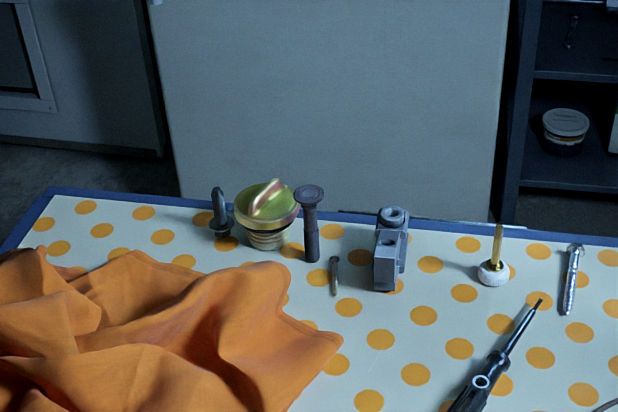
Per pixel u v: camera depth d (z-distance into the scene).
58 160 2.418
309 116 1.668
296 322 0.586
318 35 1.550
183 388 0.517
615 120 1.946
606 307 0.582
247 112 1.696
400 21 1.496
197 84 1.679
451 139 1.628
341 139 1.686
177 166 1.828
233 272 0.566
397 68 1.557
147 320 0.534
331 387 0.541
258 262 0.605
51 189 0.742
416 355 0.558
